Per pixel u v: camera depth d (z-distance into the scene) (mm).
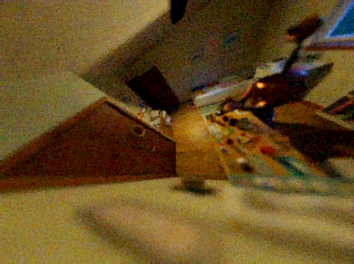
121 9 506
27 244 134
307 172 615
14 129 446
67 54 570
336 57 1106
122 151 947
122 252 125
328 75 1223
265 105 830
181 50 2210
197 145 2053
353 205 304
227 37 1972
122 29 691
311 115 1442
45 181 465
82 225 182
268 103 828
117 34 711
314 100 1467
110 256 119
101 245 135
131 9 554
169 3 702
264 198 259
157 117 2614
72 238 148
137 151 1130
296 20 1317
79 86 779
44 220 196
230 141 1115
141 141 1259
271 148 814
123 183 766
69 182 535
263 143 933
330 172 681
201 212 257
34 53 426
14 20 282
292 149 806
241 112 1340
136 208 257
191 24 1816
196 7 1358
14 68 433
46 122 545
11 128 440
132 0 495
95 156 721
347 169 582
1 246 129
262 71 1741
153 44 1891
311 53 1298
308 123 1389
